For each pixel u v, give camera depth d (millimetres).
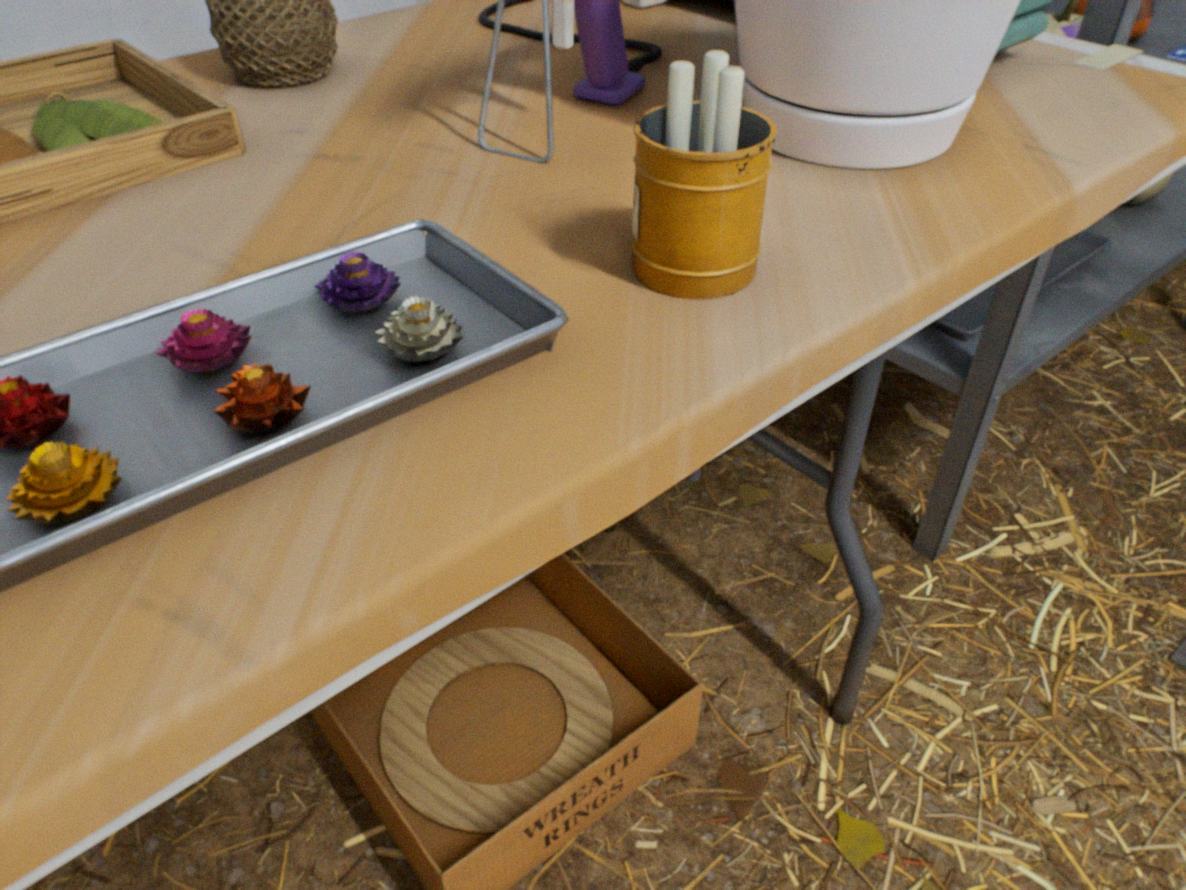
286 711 303
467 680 1154
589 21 608
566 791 929
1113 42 857
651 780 1054
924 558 1318
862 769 1064
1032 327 1236
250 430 357
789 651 1193
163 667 284
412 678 1150
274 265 478
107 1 747
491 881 924
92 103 609
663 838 1002
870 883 960
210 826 1014
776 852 989
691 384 396
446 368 373
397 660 1178
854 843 994
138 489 341
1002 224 511
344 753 1026
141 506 314
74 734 266
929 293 472
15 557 295
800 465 970
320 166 574
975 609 1243
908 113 539
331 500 341
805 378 428
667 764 1066
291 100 664
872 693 1144
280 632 294
